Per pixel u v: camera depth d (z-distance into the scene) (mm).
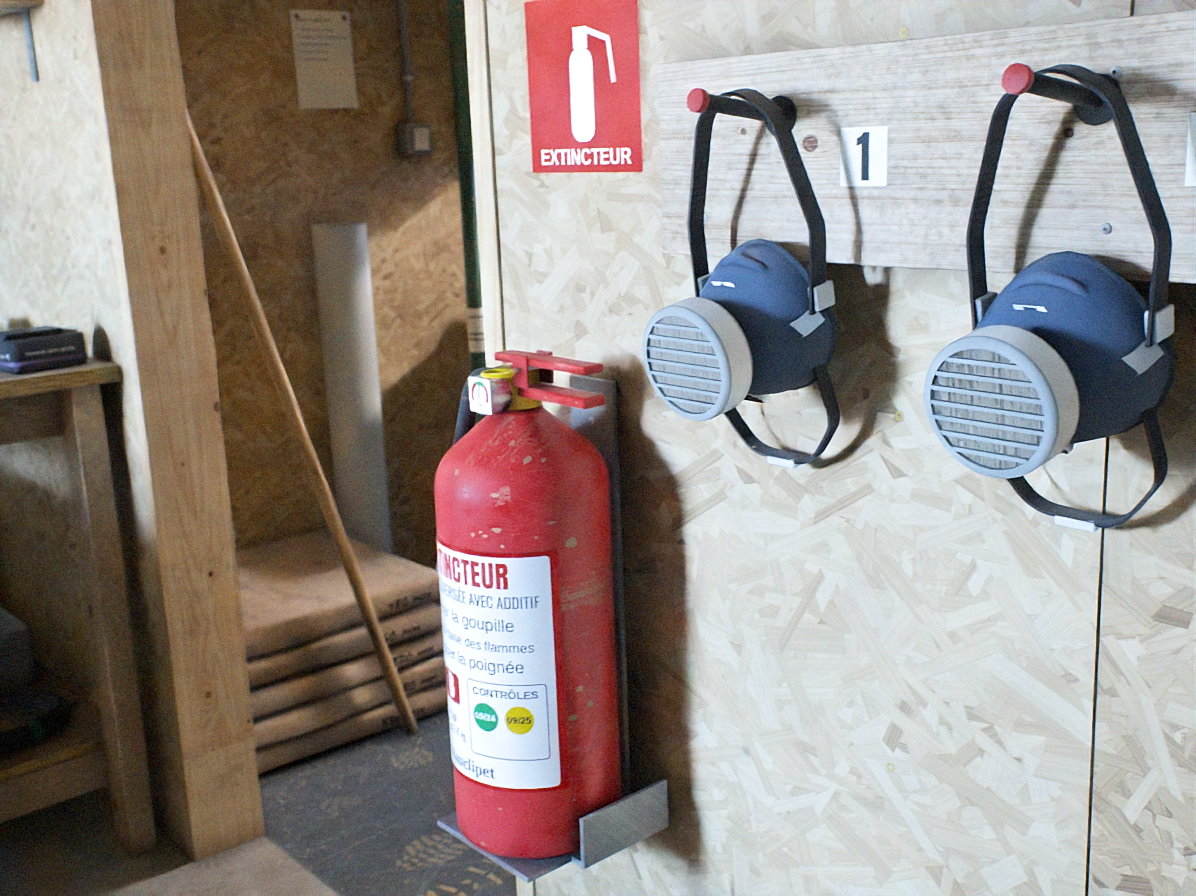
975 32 858
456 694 1168
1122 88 768
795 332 929
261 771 2513
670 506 1166
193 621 2164
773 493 1068
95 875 2212
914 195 887
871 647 1019
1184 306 787
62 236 2185
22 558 2689
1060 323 755
